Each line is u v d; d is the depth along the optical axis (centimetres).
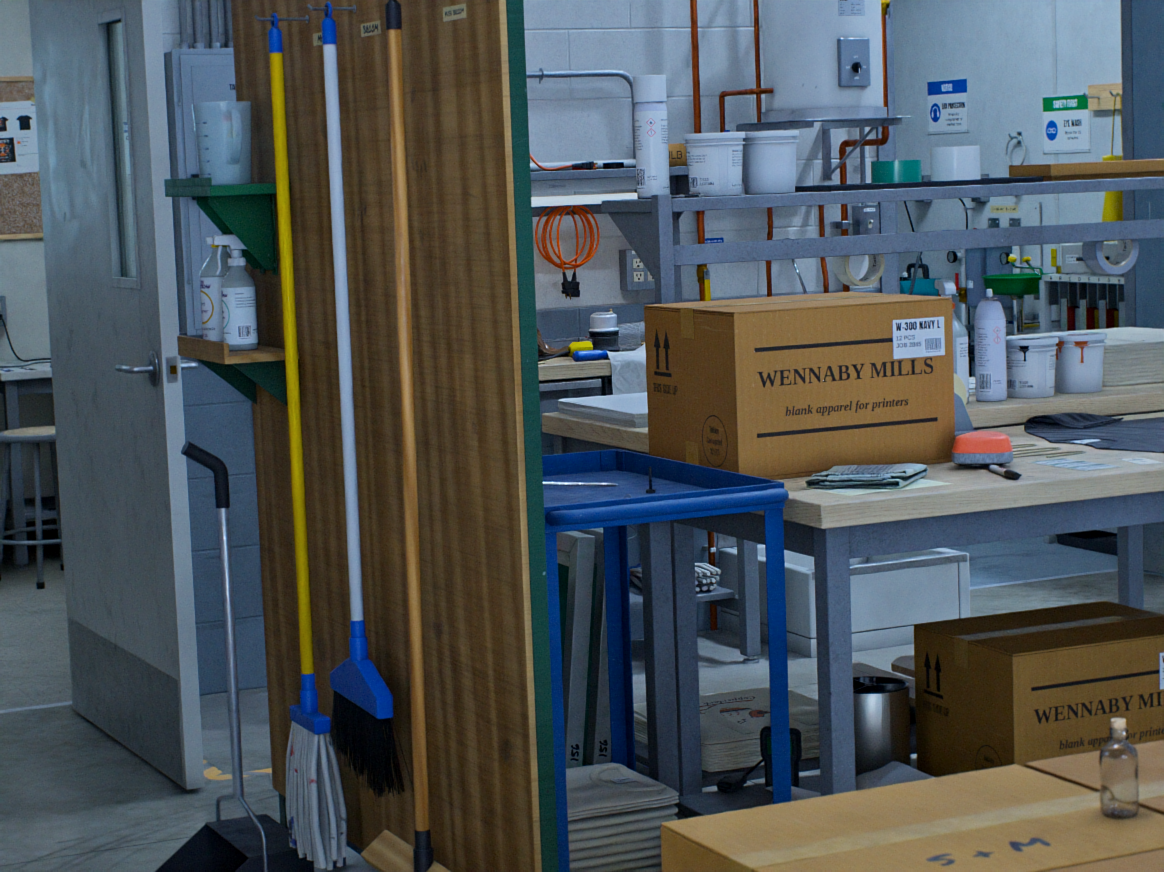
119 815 558.6
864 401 444.1
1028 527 426.0
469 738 409.2
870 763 478.4
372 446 440.7
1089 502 431.1
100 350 612.0
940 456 452.1
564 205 713.7
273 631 503.8
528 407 381.1
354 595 438.9
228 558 482.3
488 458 391.8
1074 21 954.2
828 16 706.8
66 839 539.8
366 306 437.6
